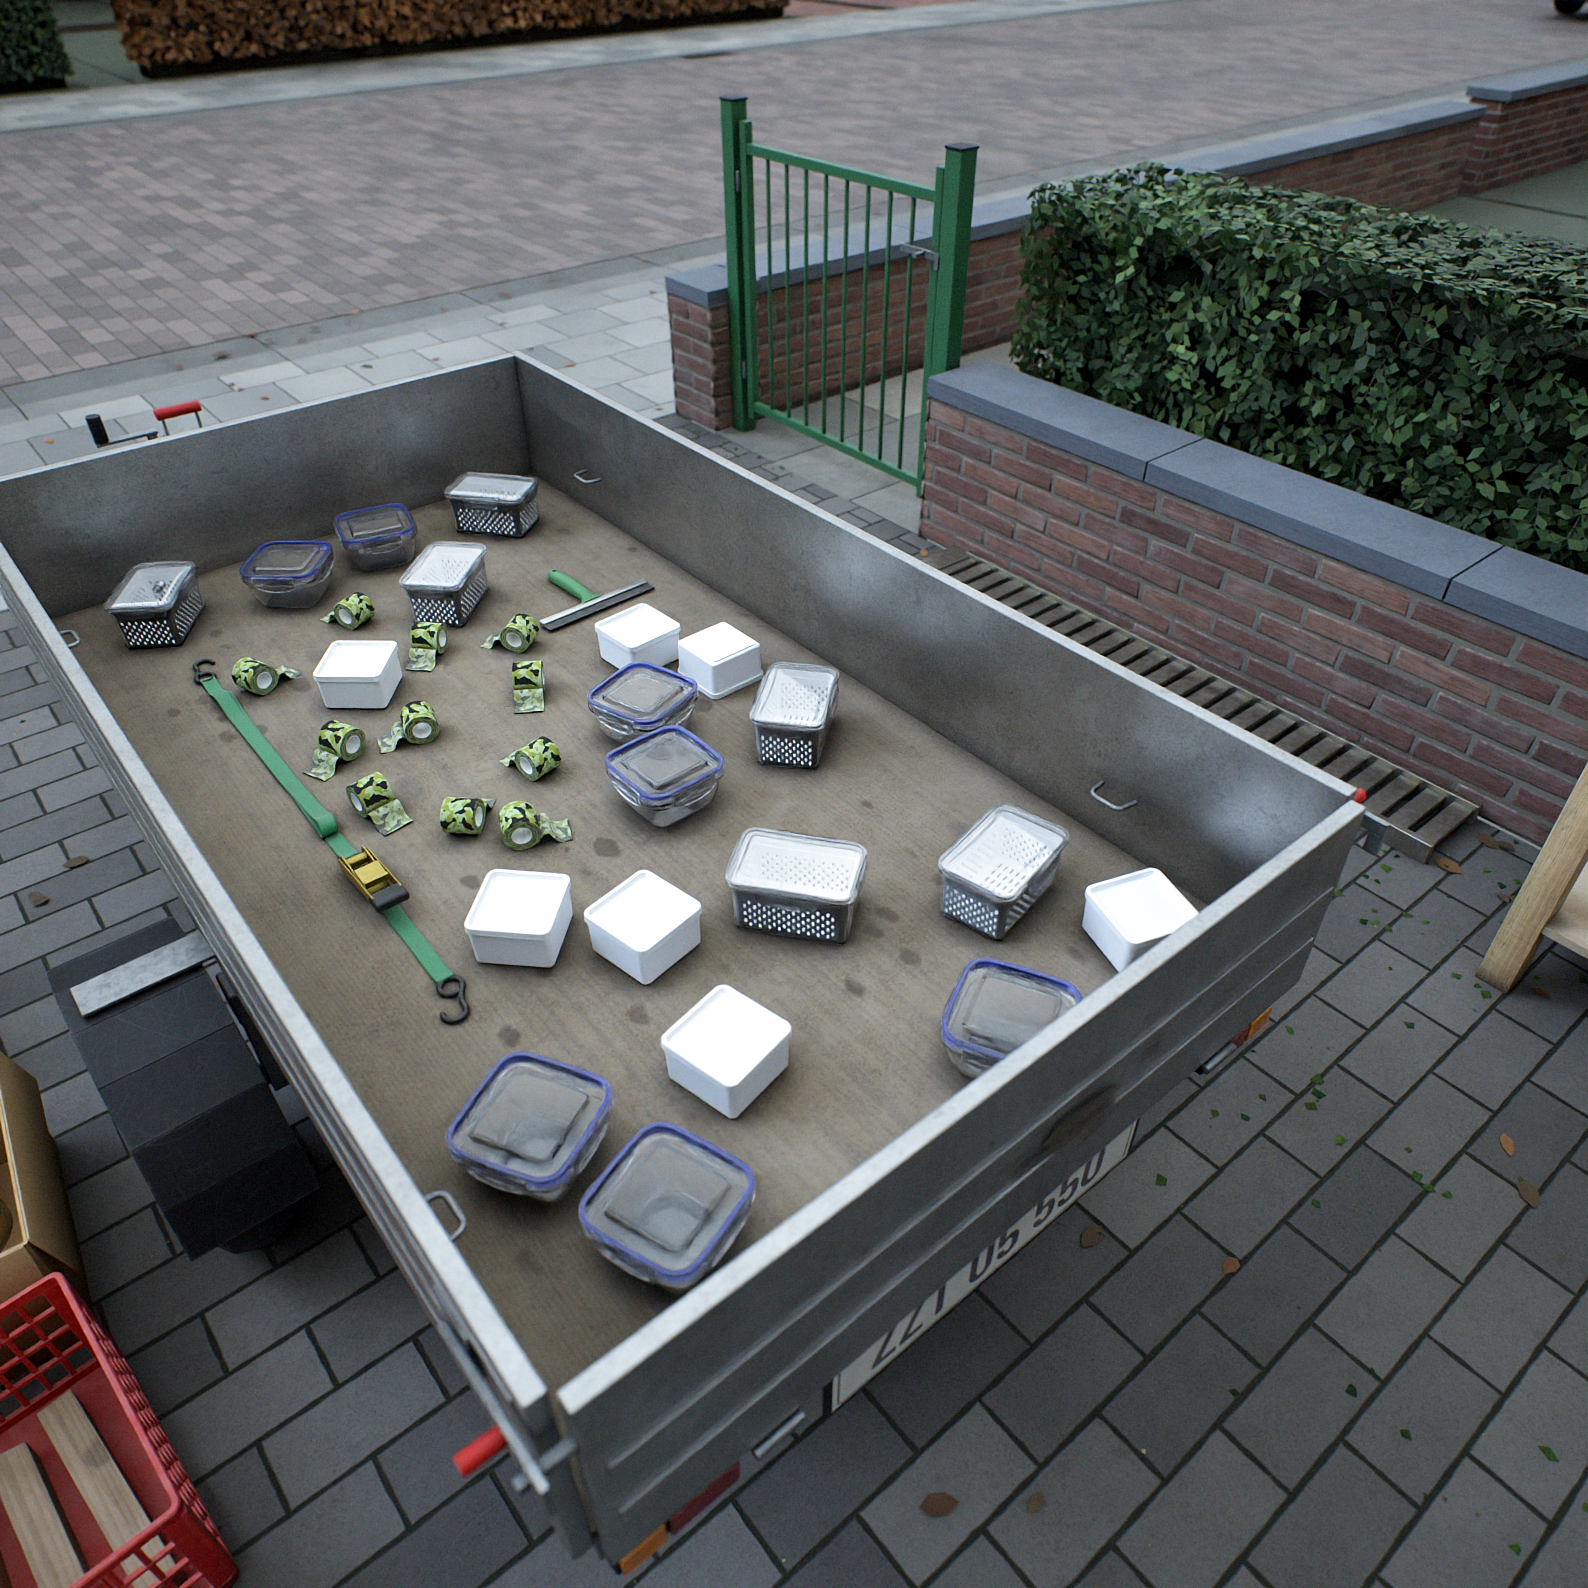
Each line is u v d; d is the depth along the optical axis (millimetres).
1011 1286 1754
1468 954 2273
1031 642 1731
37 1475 1502
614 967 1580
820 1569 1468
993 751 1901
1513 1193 1872
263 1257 1794
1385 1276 1764
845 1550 1484
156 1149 1468
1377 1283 1756
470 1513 1518
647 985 1555
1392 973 2235
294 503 2489
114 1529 1454
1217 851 1614
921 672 1963
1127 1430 1595
